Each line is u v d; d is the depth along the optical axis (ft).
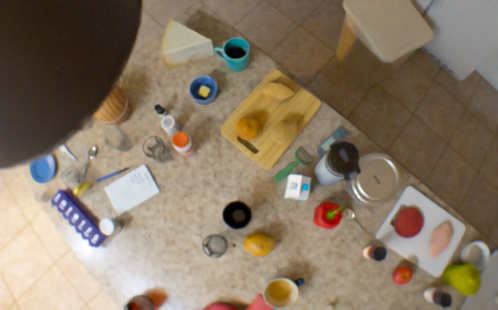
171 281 2.677
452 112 6.560
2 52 0.501
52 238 5.314
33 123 0.597
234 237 2.893
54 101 0.615
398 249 2.763
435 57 6.979
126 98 3.300
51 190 3.005
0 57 0.501
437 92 6.771
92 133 3.309
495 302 2.480
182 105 3.464
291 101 3.427
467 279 2.321
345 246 2.841
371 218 2.954
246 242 2.723
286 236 2.898
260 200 3.051
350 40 6.175
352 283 2.668
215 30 3.865
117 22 0.731
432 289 2.460
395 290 2.602
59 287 4.894
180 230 2.909
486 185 5.797
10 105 0.543
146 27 7.454
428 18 6.231
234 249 2.841
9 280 4.902
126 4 0.768
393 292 2.594
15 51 0.521
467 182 5.861
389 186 2.804
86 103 0.689
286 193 2.840
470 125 6.416
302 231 2.918
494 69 6.177
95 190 3.042
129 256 2.764
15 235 5.269
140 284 2.641
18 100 0.551
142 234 2.873
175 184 3.106
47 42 0.570
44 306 4.733
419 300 2.533
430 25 6.317
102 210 2.955
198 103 3.450
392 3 5.641
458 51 6.141
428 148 6.227
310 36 7.352
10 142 0.587
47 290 4.854
